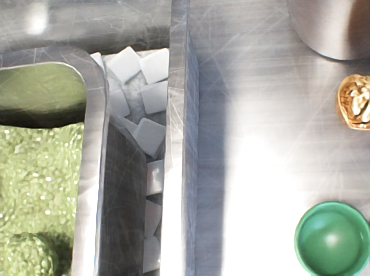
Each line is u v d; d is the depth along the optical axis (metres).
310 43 0.289
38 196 0.226
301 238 0.246
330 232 0.254
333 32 0.255
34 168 0.232
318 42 0.279
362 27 0.239
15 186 0.232
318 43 0.280
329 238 0.254
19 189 0.228
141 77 0.295
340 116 0.260
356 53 0.275
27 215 0.227
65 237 0.216
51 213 0.226
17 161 0.235
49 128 0.238
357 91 0.250
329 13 0.236
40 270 0.187
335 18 0.238
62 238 0.216
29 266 0.186
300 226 0.235
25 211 0.226
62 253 0.213
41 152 0.235
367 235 0.231
